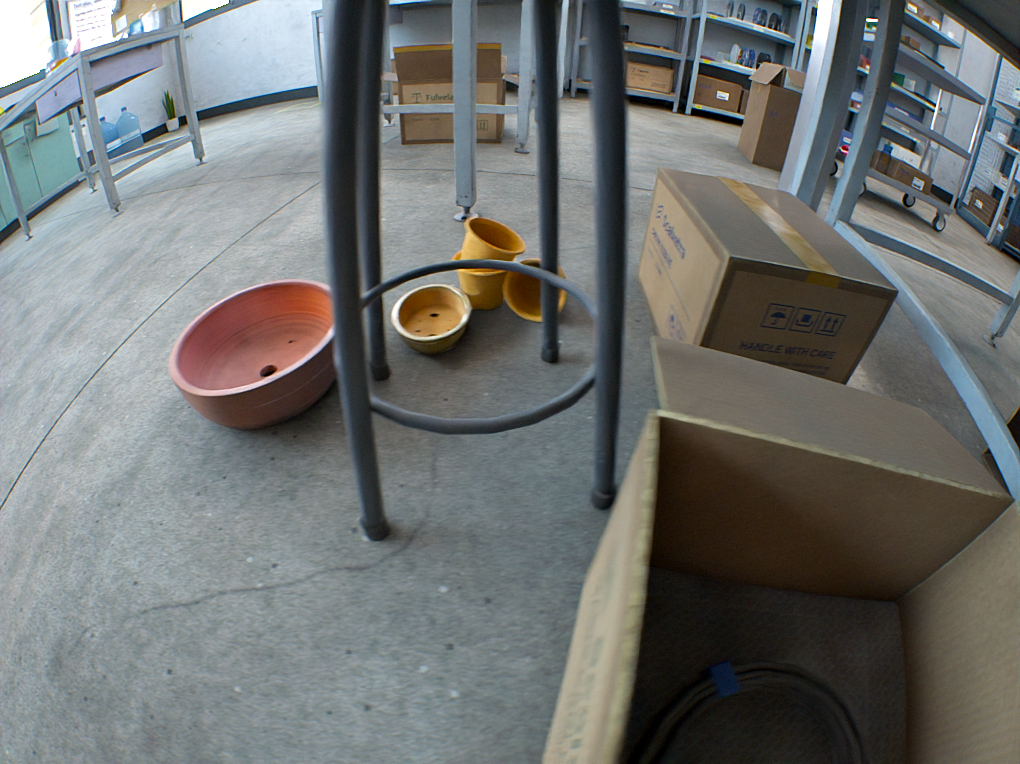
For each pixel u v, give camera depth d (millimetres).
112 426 493
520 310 686
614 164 240
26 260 1082
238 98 3283
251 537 406
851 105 2332
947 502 209
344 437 509
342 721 294
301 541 409
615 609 182
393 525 432
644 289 744
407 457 493
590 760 132
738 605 366
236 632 334
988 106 1623
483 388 577
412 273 482
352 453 347
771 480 241
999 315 757
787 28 2103
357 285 262
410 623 362
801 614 355
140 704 258
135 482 434
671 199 592
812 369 516
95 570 342
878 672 289
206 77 3075
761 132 1612
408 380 582
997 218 1752
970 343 789
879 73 501
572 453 507
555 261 487
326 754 271
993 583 185
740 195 587
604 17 183
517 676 334
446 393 568
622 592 182
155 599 338
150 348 622
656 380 602
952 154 2424
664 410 237
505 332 664
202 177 1433
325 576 386
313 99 3147
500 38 2842
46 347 630
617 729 124
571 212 1028
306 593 372
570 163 1369
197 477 451
